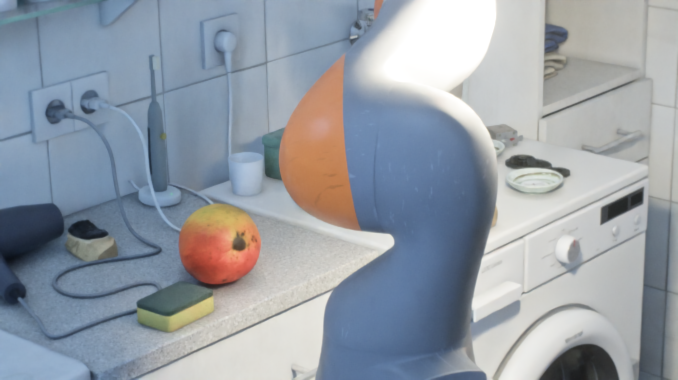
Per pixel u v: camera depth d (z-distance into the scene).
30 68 2.536
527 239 2.611
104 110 2.656
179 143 2.815
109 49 2.650
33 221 2.449
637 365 2.924
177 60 2.770
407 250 1.779
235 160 2.777
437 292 1.785
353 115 1.756
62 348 2.161
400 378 1.785
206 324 2.225
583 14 3.384
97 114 2.646
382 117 1.743
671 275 3.437
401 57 1.842
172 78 2.770
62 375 2.055
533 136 3.092
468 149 1.743
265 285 2.352
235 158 2.777
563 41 3.436
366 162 1.737
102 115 2.655
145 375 2.165
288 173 1.793
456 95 2.458
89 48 2.617
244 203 2.717
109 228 2.589
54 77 2.575
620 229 2.828
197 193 2.726
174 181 2.825
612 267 2.842
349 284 1.853
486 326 2.580
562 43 3.439
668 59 3.302
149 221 2.616
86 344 2.171
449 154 1.733
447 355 1.815
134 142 2.735
